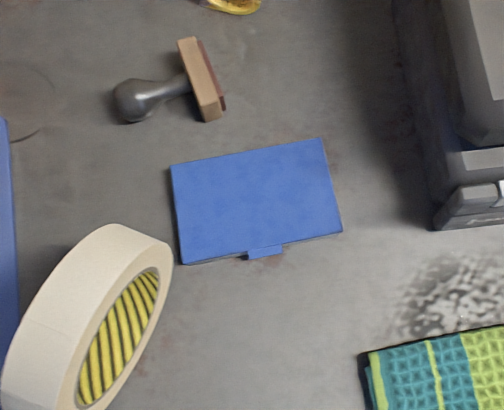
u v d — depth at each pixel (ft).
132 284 1.268
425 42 1.319
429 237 1.405
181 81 1.485
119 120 1.530
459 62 1.130
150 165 1.483
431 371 1.243
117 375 1.227
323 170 1.421
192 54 1.489
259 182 1.411
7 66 1.591
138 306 1.278
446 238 1.404
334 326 1.332
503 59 1.097
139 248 1.092
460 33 1.139
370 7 1.651
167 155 1.492
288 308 1.348
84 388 1.180
